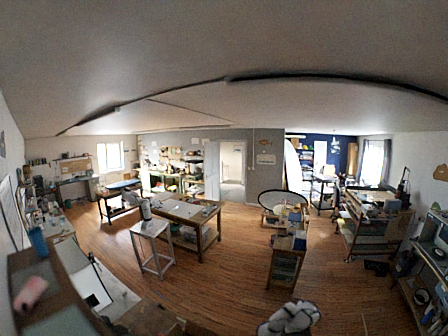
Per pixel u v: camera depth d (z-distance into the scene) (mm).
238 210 4625
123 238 2843
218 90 1097
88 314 176
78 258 749
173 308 1468
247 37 451
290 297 1625
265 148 4556
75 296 205
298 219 2118
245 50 543
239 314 1439
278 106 1565
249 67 703
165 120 2682
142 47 462
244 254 2669
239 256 2616
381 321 725
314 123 2707
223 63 666
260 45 498
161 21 338
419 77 328
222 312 1472
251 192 4902
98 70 549
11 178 546
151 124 3188
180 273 2135
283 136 4304
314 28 344
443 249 547
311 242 2847
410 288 771
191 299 1654
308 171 5518
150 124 3175
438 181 1012
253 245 2937
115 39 368
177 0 263
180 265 2321
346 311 1138
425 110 627
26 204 1015
